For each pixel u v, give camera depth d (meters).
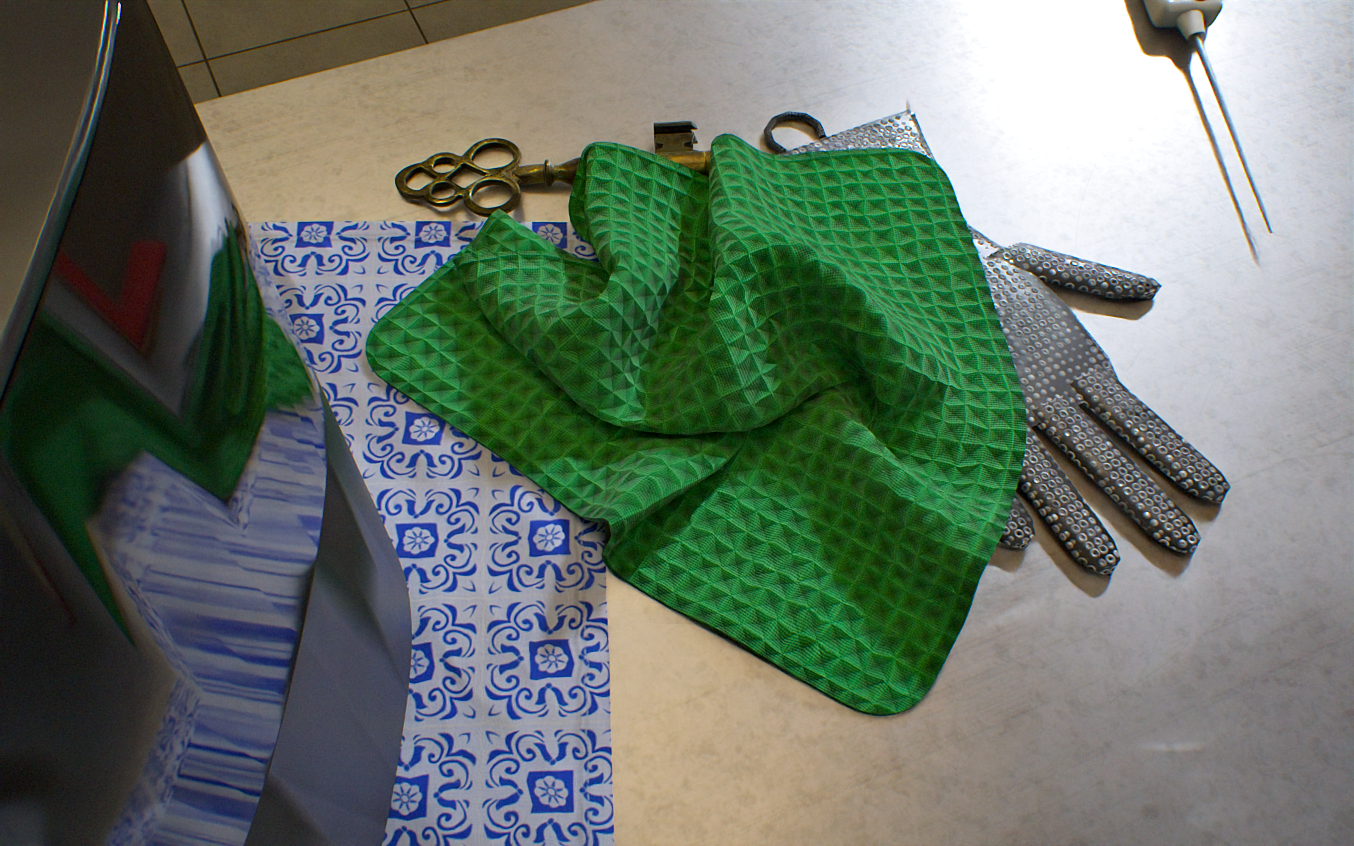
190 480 0.185
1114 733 0.405
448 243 0.487
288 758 0.255
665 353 0.459
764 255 0.435
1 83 0.146
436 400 0.449
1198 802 0.395
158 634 0.178
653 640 0.412
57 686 0.150
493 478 0.438
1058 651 0.417
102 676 0.162
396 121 0.517
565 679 0.404
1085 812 0.392
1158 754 0.402
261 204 0.493
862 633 0.414
